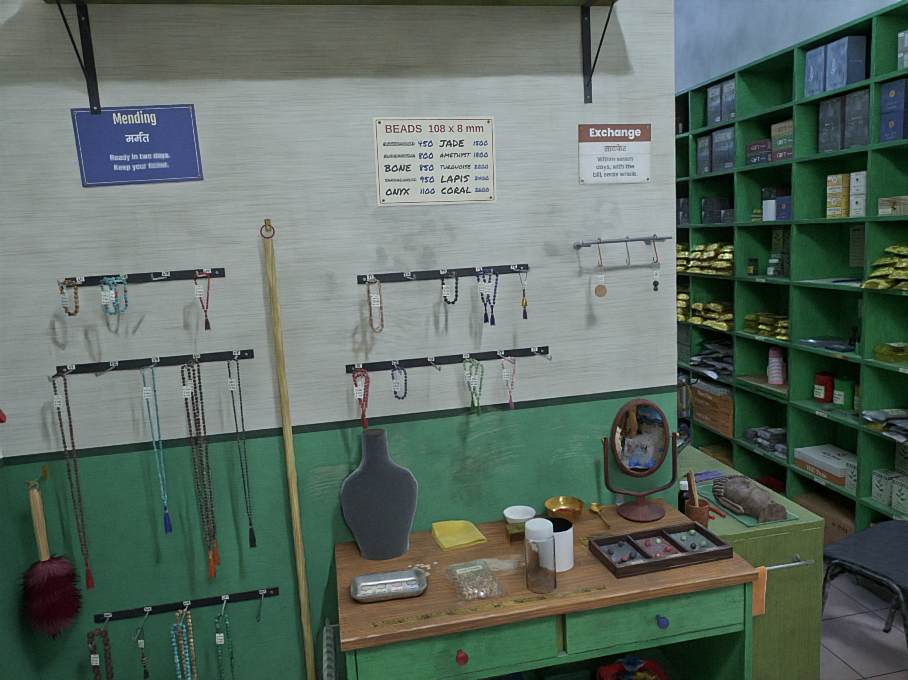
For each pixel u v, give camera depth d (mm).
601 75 1716
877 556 2257
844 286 2876
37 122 1485
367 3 1571
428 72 1632
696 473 2464
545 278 1763
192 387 1570
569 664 1842
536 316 1772
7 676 1501
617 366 1837
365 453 1654
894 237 2755
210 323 1615
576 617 1433
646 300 1827
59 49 1473
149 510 1648
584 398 1832
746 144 3490
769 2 3525
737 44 3813
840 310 3267
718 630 1511
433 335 1725
